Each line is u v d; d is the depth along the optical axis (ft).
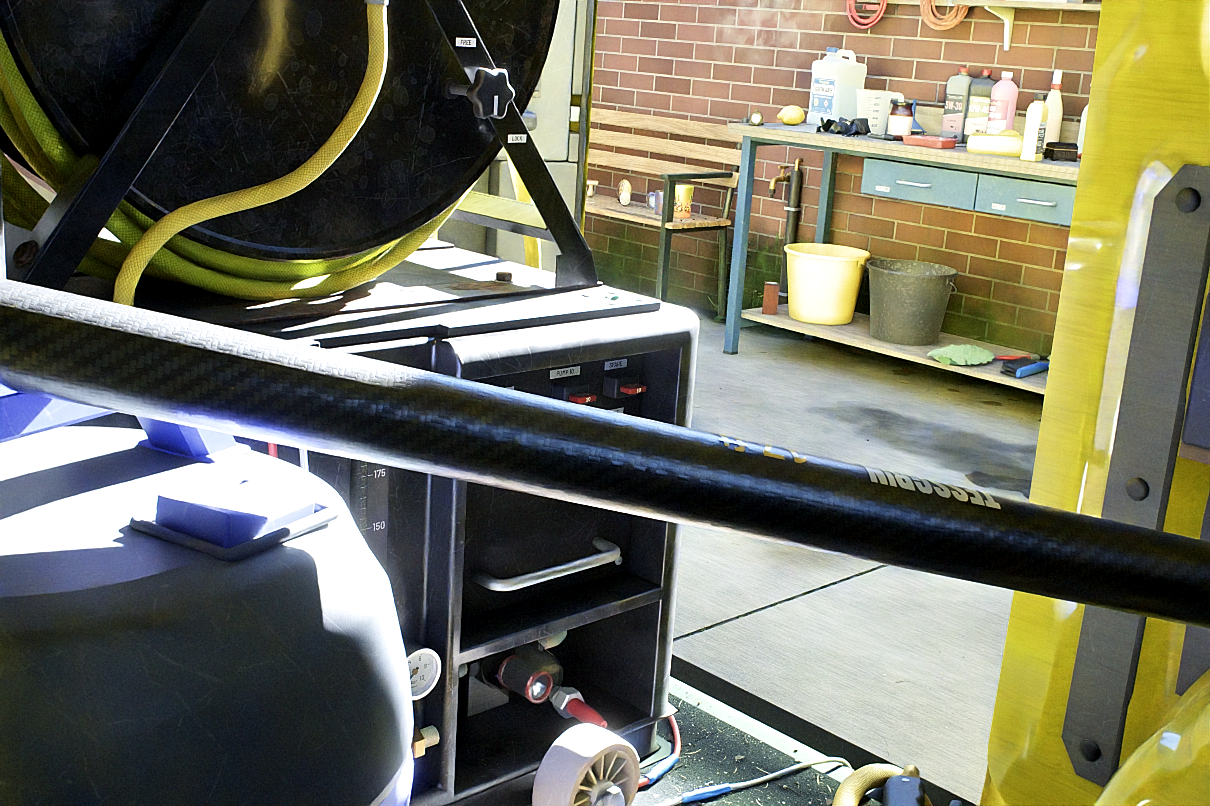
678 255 20.659
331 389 1.853
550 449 1.928
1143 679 3.749
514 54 3.770
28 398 1.829
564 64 9.678
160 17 3.086
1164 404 4.120
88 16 2.979
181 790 1.638
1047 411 4.385
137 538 1.829
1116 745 4.089
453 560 3.432
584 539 3.922
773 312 17.637
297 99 3.347
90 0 2.974
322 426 1.858
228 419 1.839
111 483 2.017
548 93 9.693
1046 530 2.133
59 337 1.766
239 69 3.226
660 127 20.178
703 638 9.471
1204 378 3.228
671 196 18.520
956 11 16.548
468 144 3.736
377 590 1.991
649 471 1.965
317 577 1.865
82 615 1.629
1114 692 4.347
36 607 1.628
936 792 4.597
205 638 1.687
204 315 3.255
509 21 3.733
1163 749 3.162
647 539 4.013
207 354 1.816
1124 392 4.204
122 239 3.184
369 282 3.828
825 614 9.996
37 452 2.134
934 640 9.687
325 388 1.851
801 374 16.949
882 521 2.057
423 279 3.921
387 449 1.890
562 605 3.830
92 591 1.670
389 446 1.886
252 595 1.758
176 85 2.991
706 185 20.077
